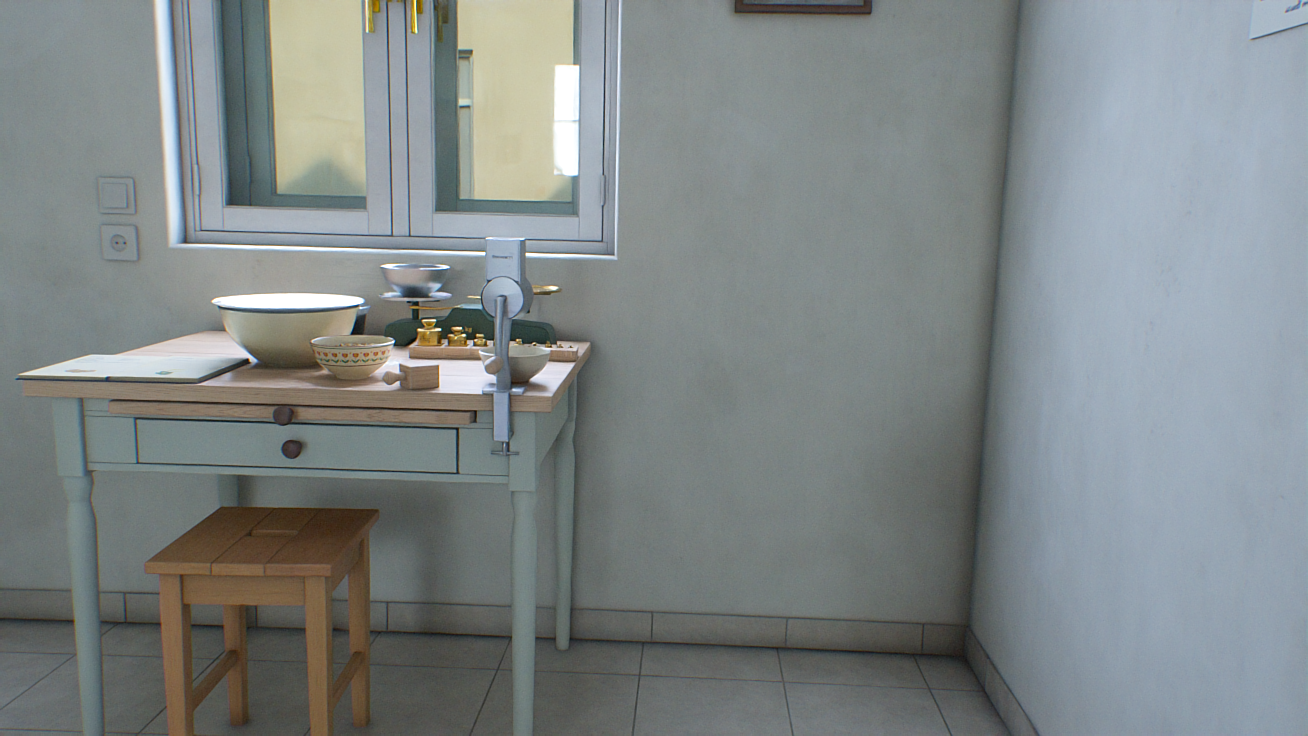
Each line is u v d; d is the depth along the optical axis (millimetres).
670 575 2490
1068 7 1937
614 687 2283
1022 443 2115
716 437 2429
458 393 1744
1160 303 1516
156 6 2330
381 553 2515
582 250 2441
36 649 2419
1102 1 1776
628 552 2486
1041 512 1992
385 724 2106
